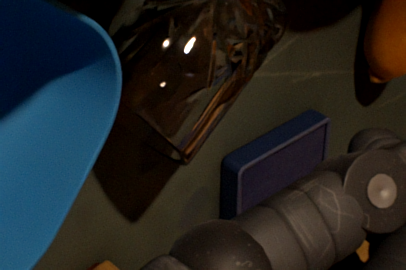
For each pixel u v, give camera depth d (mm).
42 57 285
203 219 413
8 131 291
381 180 171
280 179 422
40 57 285
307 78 423
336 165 177
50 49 283
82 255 365
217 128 391
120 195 365
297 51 407
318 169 183
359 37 439
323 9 408
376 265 179
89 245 365
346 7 420
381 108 486
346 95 454
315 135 427
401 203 173
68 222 350
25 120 290
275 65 400
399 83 489
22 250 281
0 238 286
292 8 391
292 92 419
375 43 422
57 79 286
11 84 288
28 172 288
